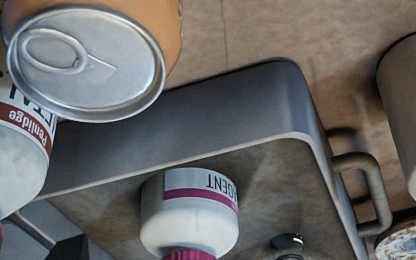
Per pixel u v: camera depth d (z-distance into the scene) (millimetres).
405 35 338
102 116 217
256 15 324
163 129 346
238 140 319
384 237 493
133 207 408
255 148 358
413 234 495
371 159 381
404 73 325
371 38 339
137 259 472
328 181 347
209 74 360
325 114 393
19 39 184
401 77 326
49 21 182
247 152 361
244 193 398
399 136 318
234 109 334
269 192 398
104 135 363
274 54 348
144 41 190
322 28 332
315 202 410
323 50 346
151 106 362
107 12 177
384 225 444
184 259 347
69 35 187
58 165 362
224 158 366
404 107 316
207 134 330
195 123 339
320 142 345
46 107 211
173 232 356
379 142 419
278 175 382
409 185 307
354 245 413
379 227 449
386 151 428
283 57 350
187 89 359
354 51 347
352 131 408
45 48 191
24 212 373
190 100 352
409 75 321
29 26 185
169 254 354
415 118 306
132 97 211
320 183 391
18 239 385
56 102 215
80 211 411
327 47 344
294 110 321
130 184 386
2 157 262
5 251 408
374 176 391
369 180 396
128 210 411
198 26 329
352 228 414
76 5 176
